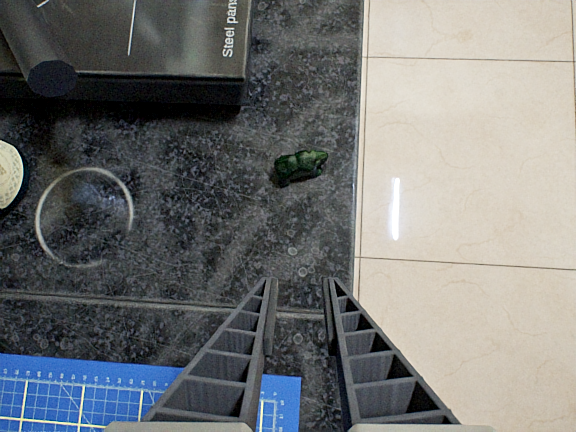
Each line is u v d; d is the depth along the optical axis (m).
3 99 0.382
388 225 1.176
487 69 1.219
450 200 1.174
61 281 0.354
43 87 0.209
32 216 0.364
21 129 0.376
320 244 0.343
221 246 0.349
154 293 0.347
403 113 1.218
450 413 0.072
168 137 0.365
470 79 1.219
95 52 0.313
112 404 0.334
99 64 0.311
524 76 1.209
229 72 0.303
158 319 0.344
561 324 1.108
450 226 1.164
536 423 1.078
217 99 0.337
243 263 0.345
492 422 1.086
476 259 1.146
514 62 1.217
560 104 1.190
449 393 1.103
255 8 0.377
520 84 1.206
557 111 1.188
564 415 1.077
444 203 1.174
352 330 0.109
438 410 0.073
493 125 1.195
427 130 1.206
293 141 0.357
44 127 0.375
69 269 0.355
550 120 1.186
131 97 0.344
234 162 0.358
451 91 1.217
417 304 1.140
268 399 0.326
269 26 0.373
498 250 1.146
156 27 0.312
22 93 0.350
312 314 0.338
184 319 0.342
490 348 1.112
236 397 0.081
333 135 0.355
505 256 1.142
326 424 0.323
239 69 0.303
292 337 0.334
